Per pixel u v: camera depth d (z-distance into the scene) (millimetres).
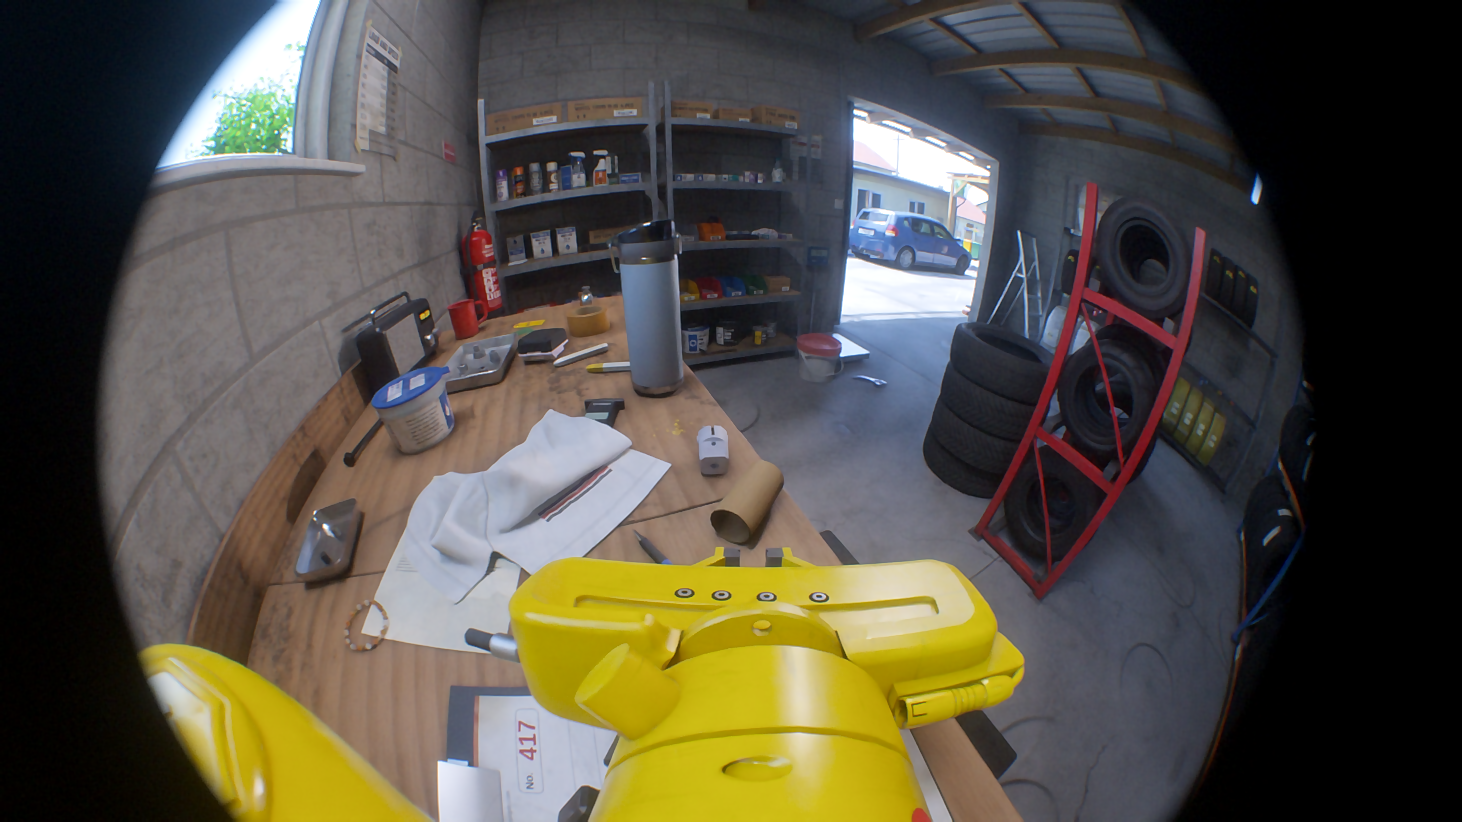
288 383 350
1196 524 979
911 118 2376
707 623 110
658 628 110
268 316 286
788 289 2660
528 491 346
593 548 335
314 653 183
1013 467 1161
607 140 1941
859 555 1365
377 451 460
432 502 332
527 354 682
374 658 205
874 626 113
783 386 2530
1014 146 2748
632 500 384
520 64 1398
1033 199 2977
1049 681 752
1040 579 1121
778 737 52
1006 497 1281
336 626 217
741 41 1703
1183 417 1493
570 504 378
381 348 562
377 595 259
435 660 221
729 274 2785
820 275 3044
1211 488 1158
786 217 2656
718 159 2246
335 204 428
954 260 7856
